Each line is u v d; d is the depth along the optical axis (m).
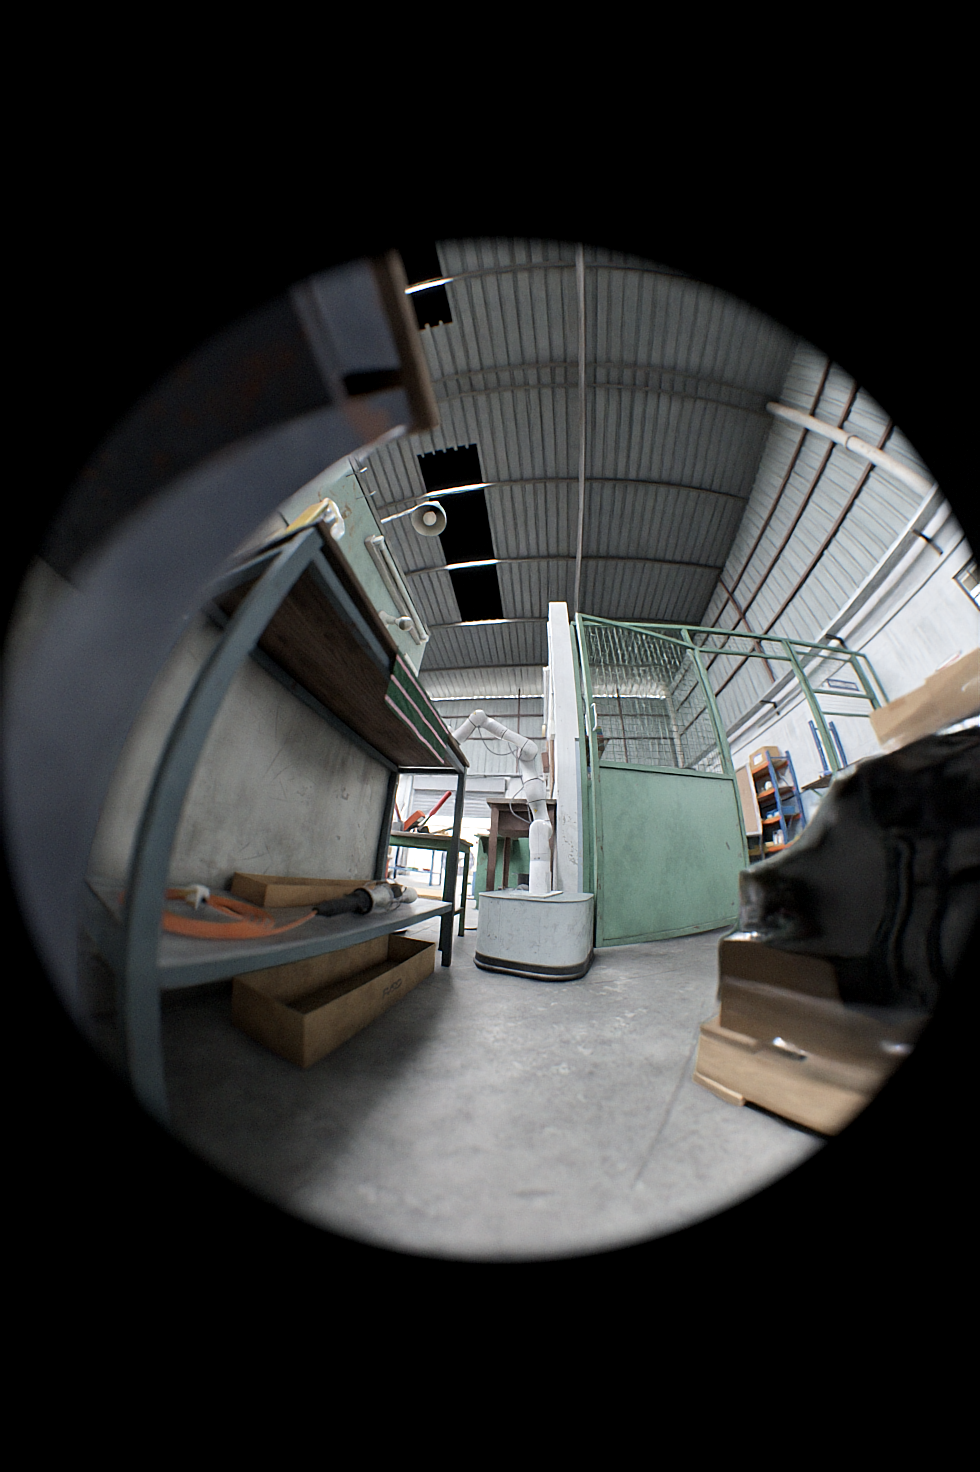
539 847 1.243
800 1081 0.135
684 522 4.008
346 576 0.423
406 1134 0.197
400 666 0.628
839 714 1.654
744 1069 0.210
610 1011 0.595
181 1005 0.274
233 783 0.528
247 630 0.257
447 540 4.911
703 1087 0.248
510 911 1.006
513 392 2.594
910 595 1.078
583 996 0.709
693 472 3.191
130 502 0.103
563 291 1.167
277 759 0.669
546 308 1.405
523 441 3.259
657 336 1.487
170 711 0.372
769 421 1.994
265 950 0.258
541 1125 0.231
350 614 0.461
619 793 1.388
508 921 0.992
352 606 0.463
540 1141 0.201
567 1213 0.090
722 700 5.314
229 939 0.244
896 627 1.323
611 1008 0.612
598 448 3.213
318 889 0.601
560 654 2.161
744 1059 0.219
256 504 0.080
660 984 0.730
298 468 0.095
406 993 0.666
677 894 1.222
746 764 3.514
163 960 0.136
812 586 2.521
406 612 1.329
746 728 4.251
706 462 2.973
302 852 0.741
